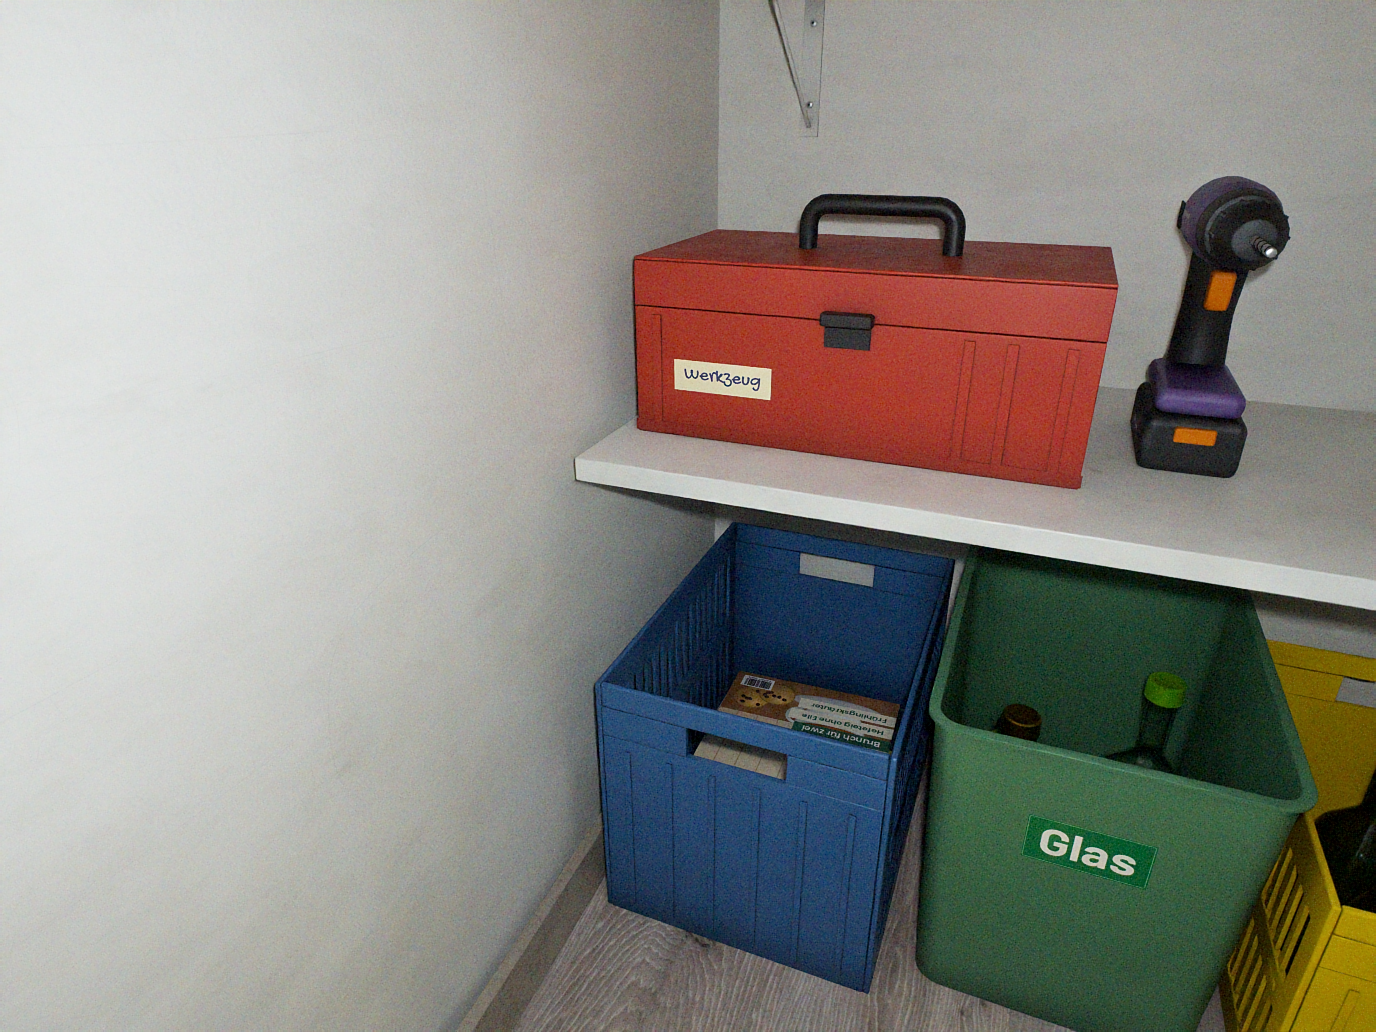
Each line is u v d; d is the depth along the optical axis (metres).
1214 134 0.771
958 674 0.866
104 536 0.373
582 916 0.863
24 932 0.368
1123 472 0.674
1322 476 0.665
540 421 0.690
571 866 0.847
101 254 0.353
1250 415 0.798
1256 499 0.626
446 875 0.667
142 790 0.410
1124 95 0.785
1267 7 0.724
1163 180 0.799
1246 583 0.547
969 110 0.837
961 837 0.707
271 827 0.490
